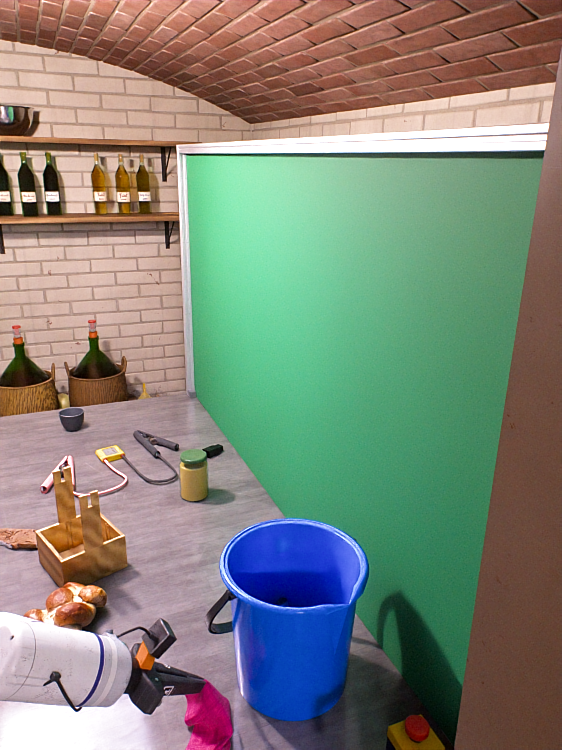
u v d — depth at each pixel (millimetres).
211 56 2322
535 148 706
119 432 2232
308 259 1381
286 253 1495
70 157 3105
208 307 2229
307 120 2713
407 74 1769
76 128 3074
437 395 984
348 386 1269
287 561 1252
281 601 1260
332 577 1224
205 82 2821
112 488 1827
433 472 1019
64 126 3052
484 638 557
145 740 1062
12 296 3214
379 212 1083
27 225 3132
